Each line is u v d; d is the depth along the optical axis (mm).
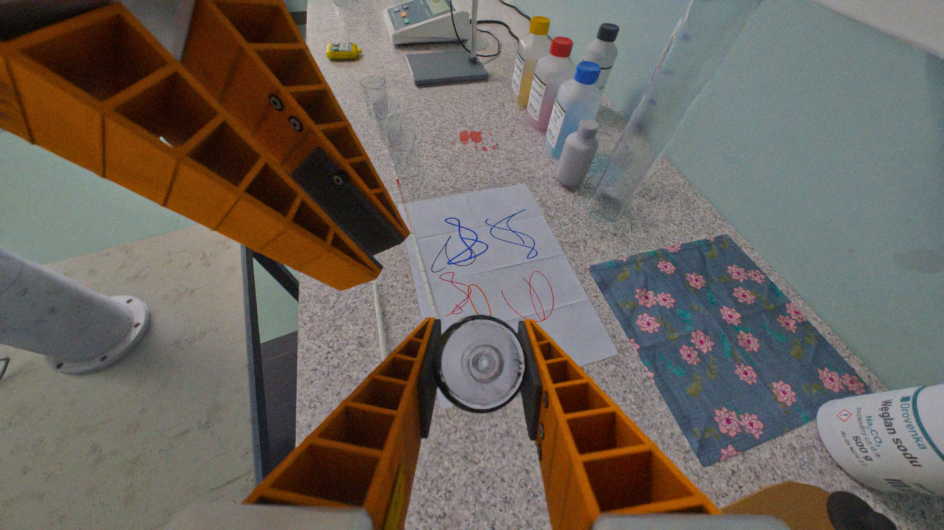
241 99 71
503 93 650
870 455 264
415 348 87
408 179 485
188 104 57
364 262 76
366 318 352
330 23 808
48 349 384
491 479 273
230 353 452
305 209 68
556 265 406
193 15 60
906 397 253
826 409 308
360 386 66
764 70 388
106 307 426
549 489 63
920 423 236
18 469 362
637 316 370
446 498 264
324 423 56
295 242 68
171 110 60
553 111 499
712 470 285
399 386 68
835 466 292
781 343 360
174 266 529
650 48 540
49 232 1410
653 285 397
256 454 389
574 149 434
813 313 387
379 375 70
